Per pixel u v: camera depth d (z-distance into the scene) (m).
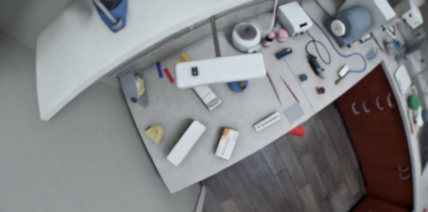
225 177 1.578
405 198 0.816
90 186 0.353
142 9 0.263
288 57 0.799
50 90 0.243
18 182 0.145
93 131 0.491
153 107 0.763
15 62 0.212
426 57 0.614
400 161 0.888
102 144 0.509
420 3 0.456
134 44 0.253
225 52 0.800
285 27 0.800
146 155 0.815
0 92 0.155
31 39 0.261
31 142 0.221
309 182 1.562
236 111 0.761
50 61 0.252
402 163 0.864
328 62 0.798
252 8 0.743
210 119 0.756
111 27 0.250
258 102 0.767
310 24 0.751
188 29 0.709
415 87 0.758
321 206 1.517
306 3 0.854
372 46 0.823
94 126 0.509
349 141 1.618
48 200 0.200
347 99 1.403
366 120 1.234
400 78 0.777
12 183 0.129
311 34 0.821
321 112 1.666
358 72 0.794
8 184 0.118
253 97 0.770
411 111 0.761
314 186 1.554
